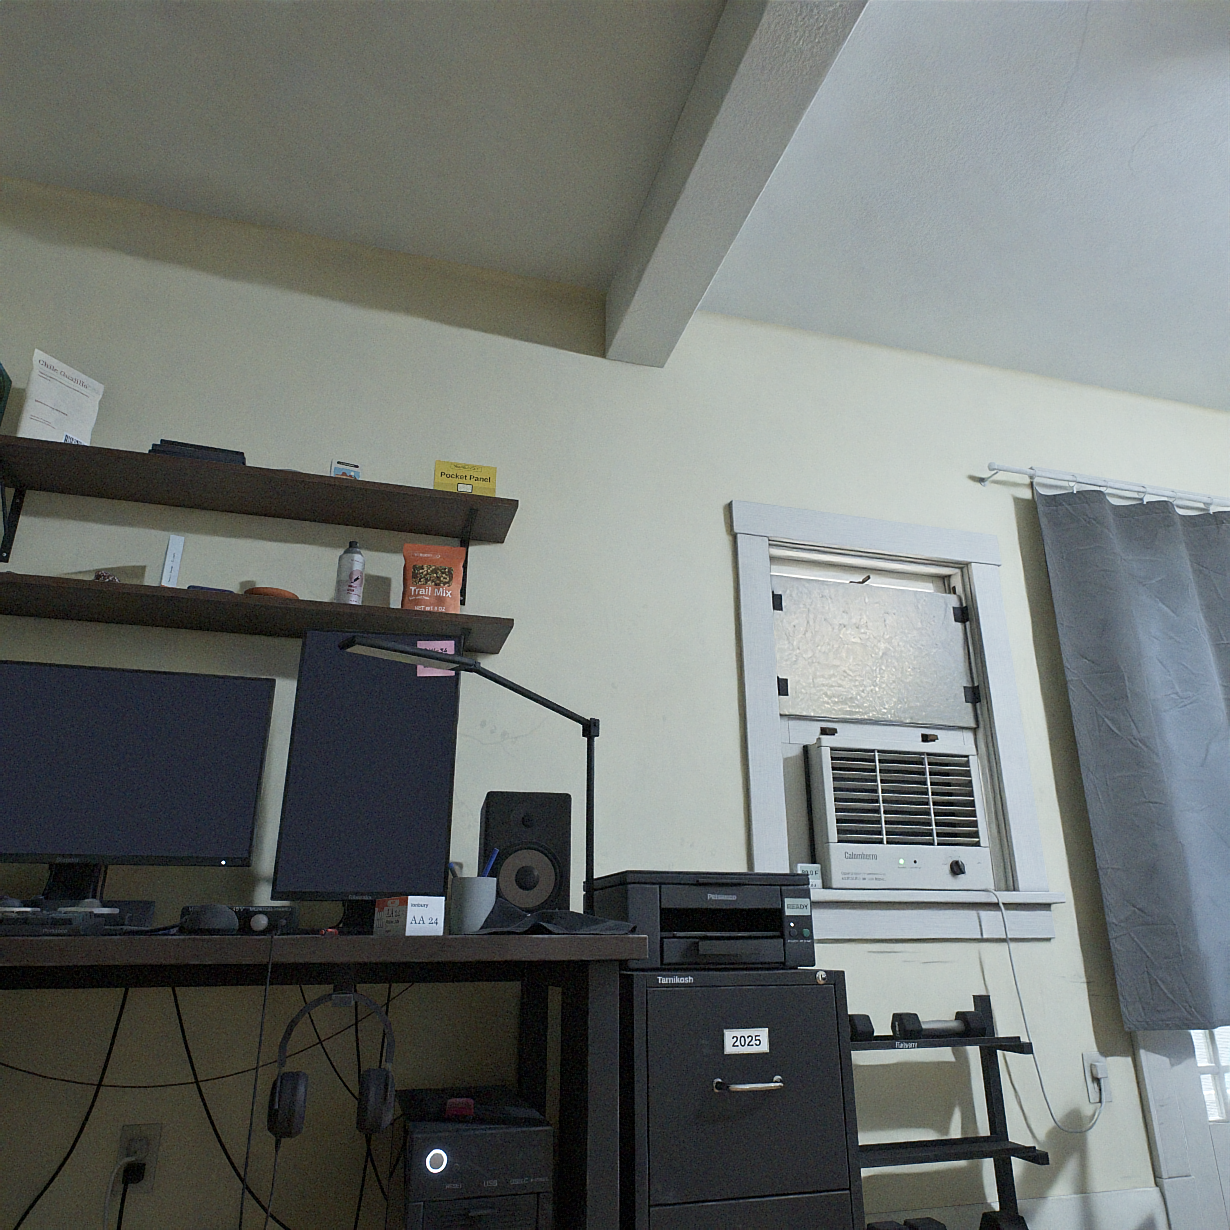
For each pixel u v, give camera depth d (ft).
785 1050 5.136
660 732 7.562
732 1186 4.822
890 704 8.390
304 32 6.312
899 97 6.819
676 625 7.936
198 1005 6.002
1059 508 9.457
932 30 6.318
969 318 9.244
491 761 7.085
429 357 8.129
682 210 6.907
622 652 7.706
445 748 6.056
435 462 7.292
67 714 5.556
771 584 8.458
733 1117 4.938
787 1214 4.852
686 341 9.016
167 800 5.557
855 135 7.139
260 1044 3.990
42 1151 5.525
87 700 5.613
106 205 7.719
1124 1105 7.625
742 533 8.369
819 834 7.726
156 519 6.975
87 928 4.091
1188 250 8.346
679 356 8.929
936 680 8.622
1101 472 10.055
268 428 7.477
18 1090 5.590
